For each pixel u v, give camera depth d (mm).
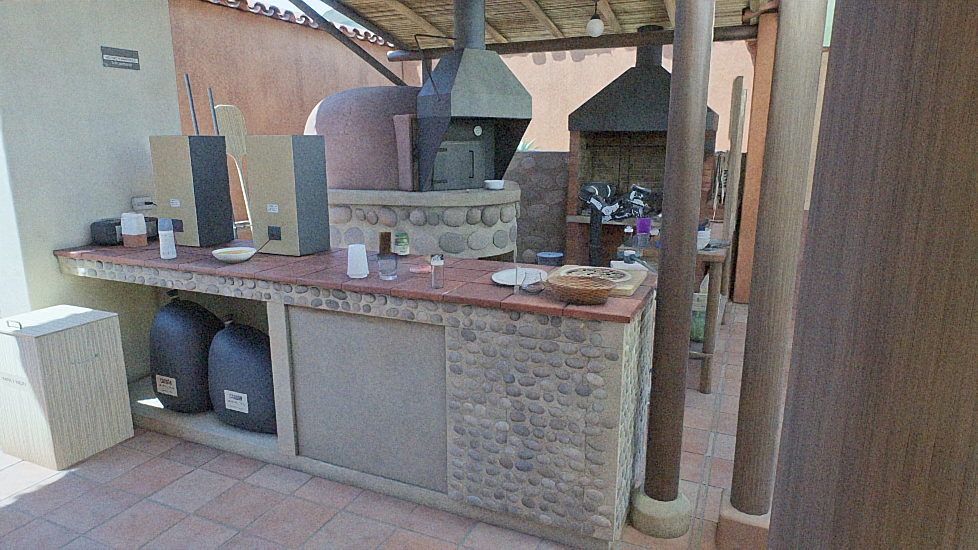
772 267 2080
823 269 403
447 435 2463
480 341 2311
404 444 2603
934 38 334
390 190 5130
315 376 2735
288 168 2965
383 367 2566
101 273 3158
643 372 2566
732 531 2287
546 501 2334
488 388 2332
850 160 379
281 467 2925
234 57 6009
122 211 3609
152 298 3843
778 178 2021
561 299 2210
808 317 423
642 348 2450
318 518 2530
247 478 2831
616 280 2395
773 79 2010
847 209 384
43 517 2539
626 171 6721
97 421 3049
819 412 414
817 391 414
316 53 7089
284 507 2606
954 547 381
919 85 342
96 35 3378
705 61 2069
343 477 2775
